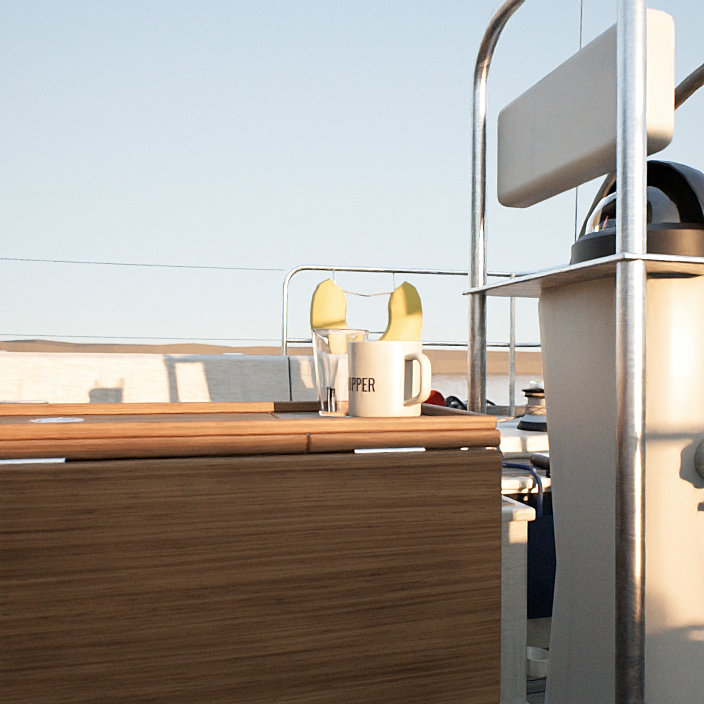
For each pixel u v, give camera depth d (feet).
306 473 1.894
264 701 1.854
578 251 2.771
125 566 1.757
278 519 1.870
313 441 1.971
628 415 2.083
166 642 1.784
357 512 1.934
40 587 1.701
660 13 2.238
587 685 2.634
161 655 1.780
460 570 2.021
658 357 2.388
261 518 1.857
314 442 1.971
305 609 1.889
